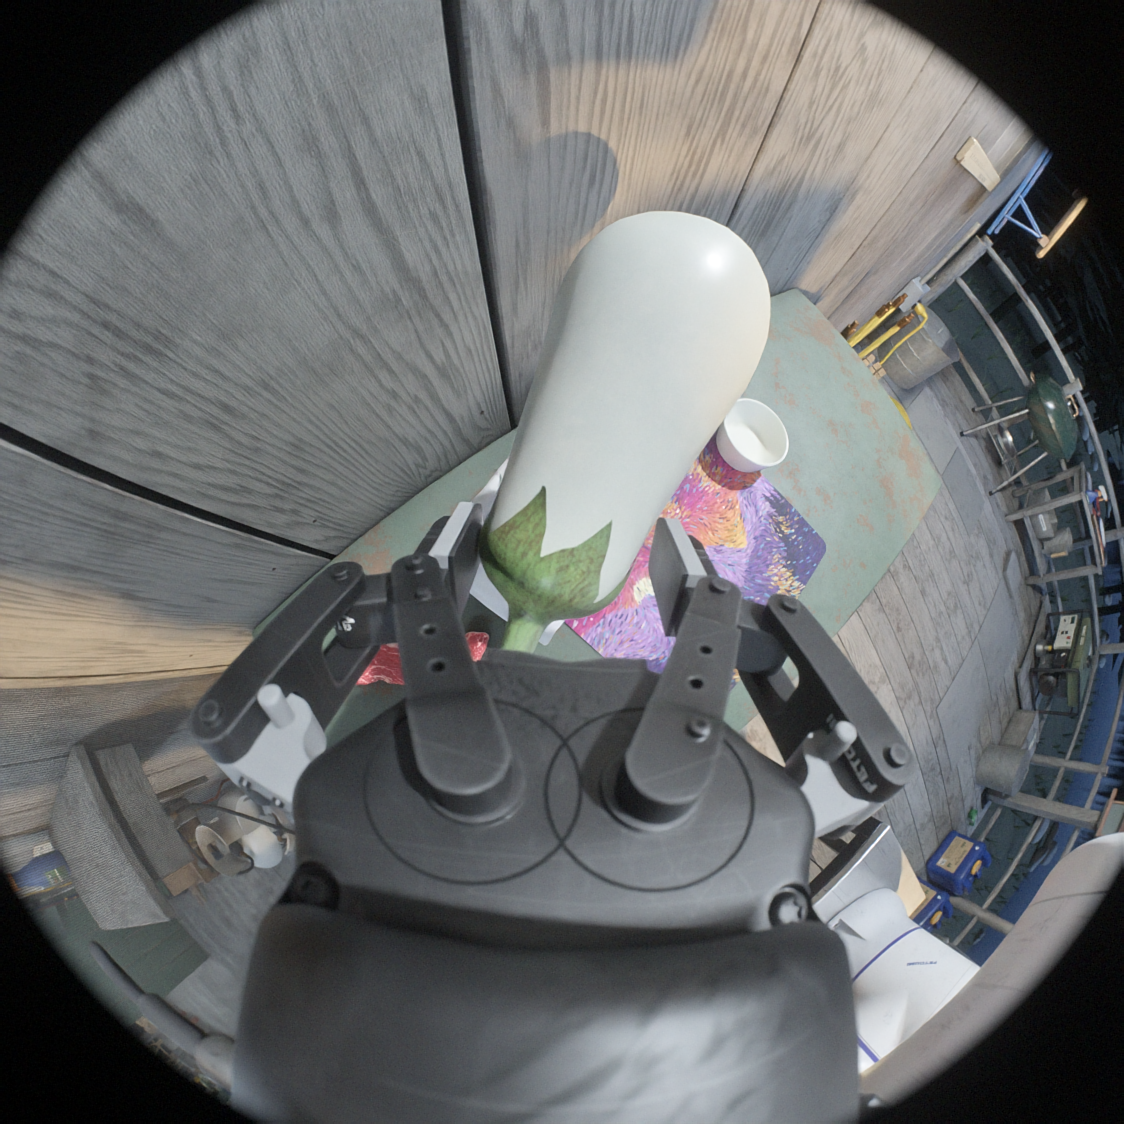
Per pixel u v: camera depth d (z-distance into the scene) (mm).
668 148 126
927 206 262
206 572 204
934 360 1125
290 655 64
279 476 198
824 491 355
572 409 105
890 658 1251
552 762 54
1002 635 1278
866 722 57
